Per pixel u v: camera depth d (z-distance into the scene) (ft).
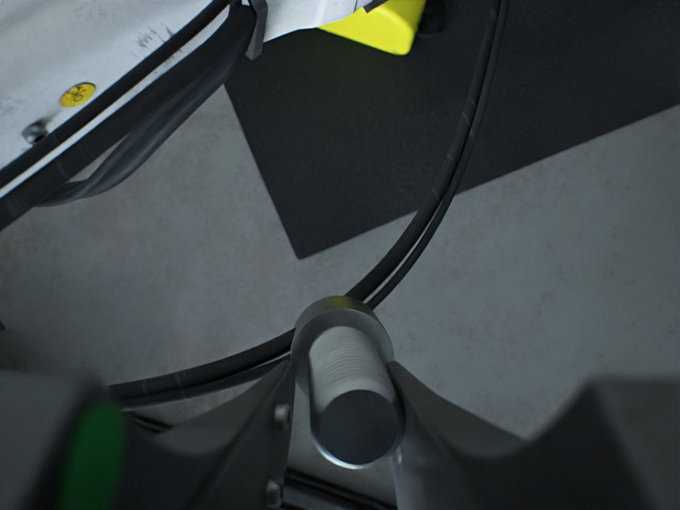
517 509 0.167
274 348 0.514
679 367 1.348
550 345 1.362
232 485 0.250
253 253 1.388
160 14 0.427
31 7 0.392
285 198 1.361
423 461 0.305
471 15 1.297
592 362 1.360
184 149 1.377
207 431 0.276
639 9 1.271
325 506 1.327
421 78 1.316
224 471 0.234
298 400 1.413
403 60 1.316
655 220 1.322
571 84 1.298
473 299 1.364
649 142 1.309
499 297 1.360
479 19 1.297
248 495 0.289
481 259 1.355
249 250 1.388
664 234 1.324
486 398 1.383
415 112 1.318
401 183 1.341
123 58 0.445
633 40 1.279
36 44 0.394
